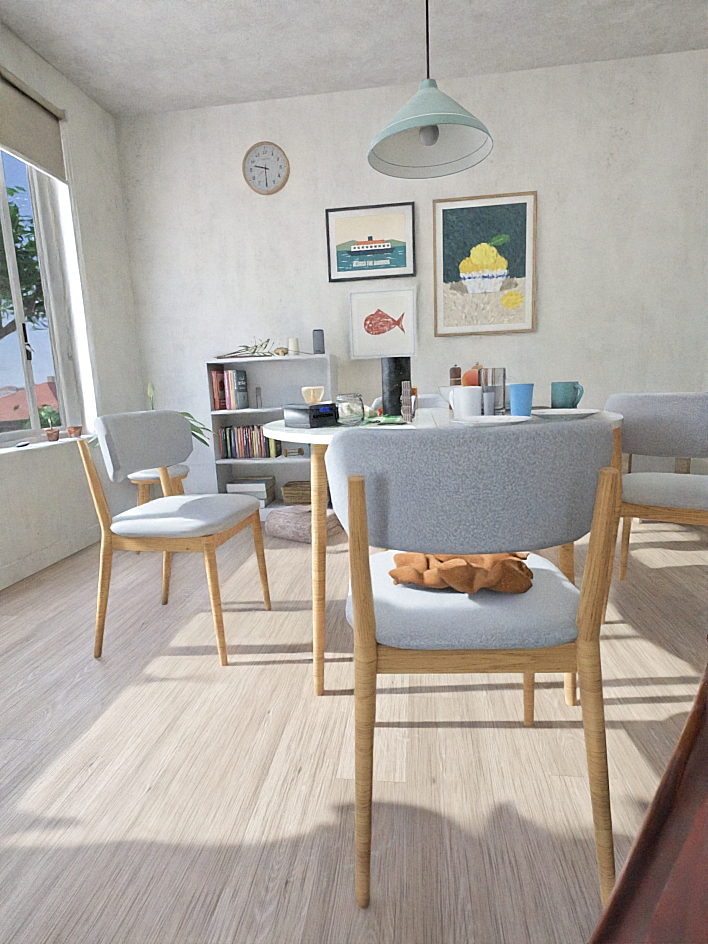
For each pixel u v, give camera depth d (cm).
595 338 318.3
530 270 313.8
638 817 101.2
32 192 284.5
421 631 84.8
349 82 303.2
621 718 130.2
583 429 78.4
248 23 250.4
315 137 318.5
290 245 331.6
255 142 323.4
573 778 111.6
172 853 97.6
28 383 271.2
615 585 211.2
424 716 134.2
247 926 83.8
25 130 253.8
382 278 325.3
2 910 88.1
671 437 162.7
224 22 249.0
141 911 86.9
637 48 282.5
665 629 173.8
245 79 295.9
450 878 90.4
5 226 258.0
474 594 94.6
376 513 84.3
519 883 89.0
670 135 294.5
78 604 214.7
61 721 138.3
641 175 299.8
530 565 108.5
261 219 331.0
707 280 305.0
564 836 97.7
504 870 91.5
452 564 96.9
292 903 87.2
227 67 284.1
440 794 108.8
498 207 310.0
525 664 86.6
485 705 137.6
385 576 105.7
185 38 259.2
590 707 84.1
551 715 132.5
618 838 96.8
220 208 333.1
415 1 240.5
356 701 86.9
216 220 334.7
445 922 83.1
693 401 156.5
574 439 78.0
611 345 317.8
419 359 333.8
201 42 262.7
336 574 236.2
